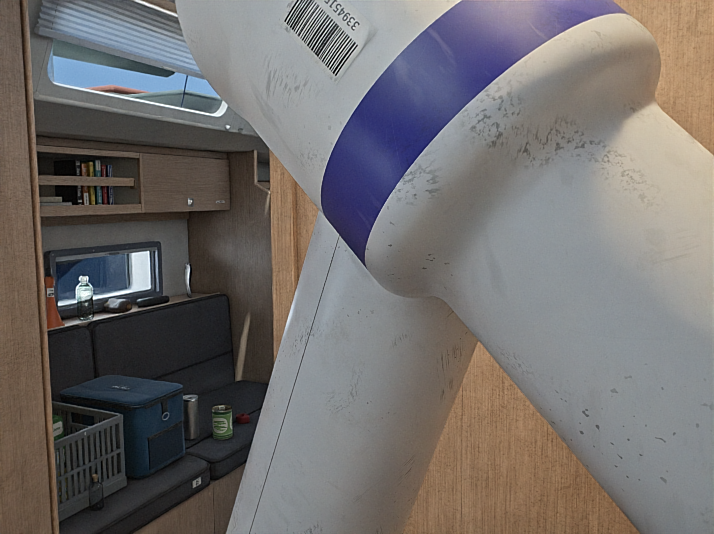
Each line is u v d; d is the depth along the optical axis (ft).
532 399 0.688
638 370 0.565
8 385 3.904
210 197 9.935
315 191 0.762
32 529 4.147
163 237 10.344
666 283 0.560
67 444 5.954
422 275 0.718
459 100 0.598
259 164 13.315
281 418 1.406
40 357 4.225
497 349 0.689
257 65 0.741
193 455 7.555
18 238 3.993
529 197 0.612
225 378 10.380
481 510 2.958
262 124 0.796
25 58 4.105
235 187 10.324
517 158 0.607
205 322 9.971
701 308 0.548
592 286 0.583
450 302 0.735
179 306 9.512
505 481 2.893
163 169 9.001
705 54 2.387
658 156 0.605
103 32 6.221
